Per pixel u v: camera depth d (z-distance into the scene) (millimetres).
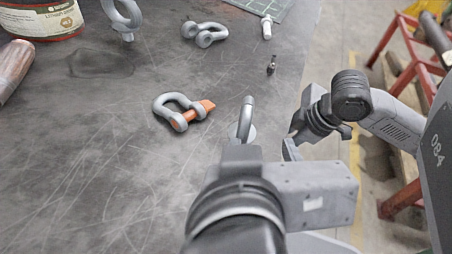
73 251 217
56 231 222
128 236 237
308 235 832
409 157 1335
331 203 195
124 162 282
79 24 391
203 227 137
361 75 392
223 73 442
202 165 310
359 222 1192
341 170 217
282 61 530
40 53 347
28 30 343
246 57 498
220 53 480
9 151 253
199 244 124
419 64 1403
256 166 172
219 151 331
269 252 122
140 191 267
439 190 223
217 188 156
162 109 330
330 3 3261
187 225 155
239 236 126
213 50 479
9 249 205
